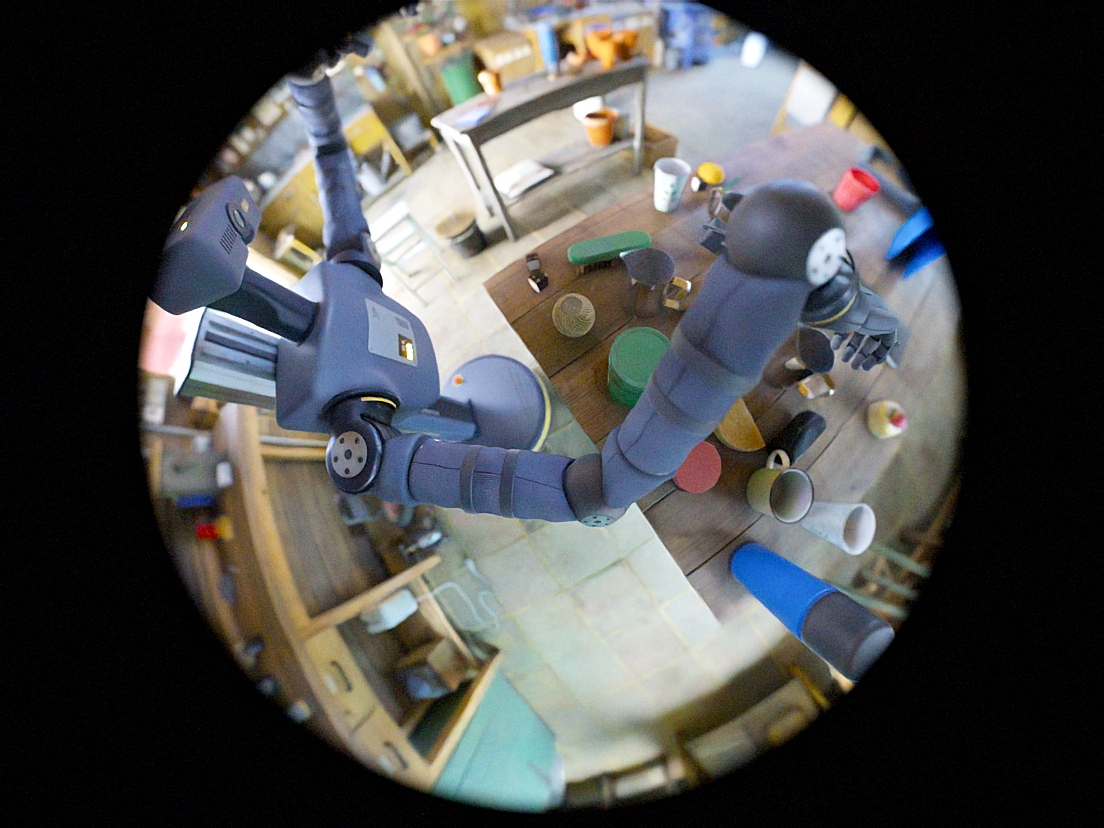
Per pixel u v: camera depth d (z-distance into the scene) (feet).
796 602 0.592
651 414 0.640
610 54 2.387
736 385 0.471
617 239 1.516
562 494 0.939
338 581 3.116
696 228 1.614
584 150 4.453
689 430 0.580
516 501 0.888
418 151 7.399
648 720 2.653
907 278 1.156
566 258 1.742
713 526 1.214
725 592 1.104
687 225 1.633
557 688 3.109
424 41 3.762
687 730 2.444
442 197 6.188
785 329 0.381
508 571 3.771
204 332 0.631
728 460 1.276
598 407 1.480
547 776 1.961
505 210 4.307
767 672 2.470
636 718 2.706
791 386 1.157
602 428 1.451
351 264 1.209
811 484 0.929
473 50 4.940
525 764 1.989
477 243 4.974
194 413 1.988
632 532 3.585
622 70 2.587
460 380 3.676
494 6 3.805
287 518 2.976
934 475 2.375
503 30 4.644
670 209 1.668
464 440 3.445
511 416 3.422
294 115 3.786
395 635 3.266
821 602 0.509
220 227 0.374
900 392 1.054
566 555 3.683
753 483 1.158
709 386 0.506
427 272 5.488
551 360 1.592
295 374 0.888
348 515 4.211
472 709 2.155
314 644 1.426
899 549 2.336
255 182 4.313
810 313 0.409
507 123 2.850
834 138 1.583
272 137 3.835
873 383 1.130
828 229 0.252
